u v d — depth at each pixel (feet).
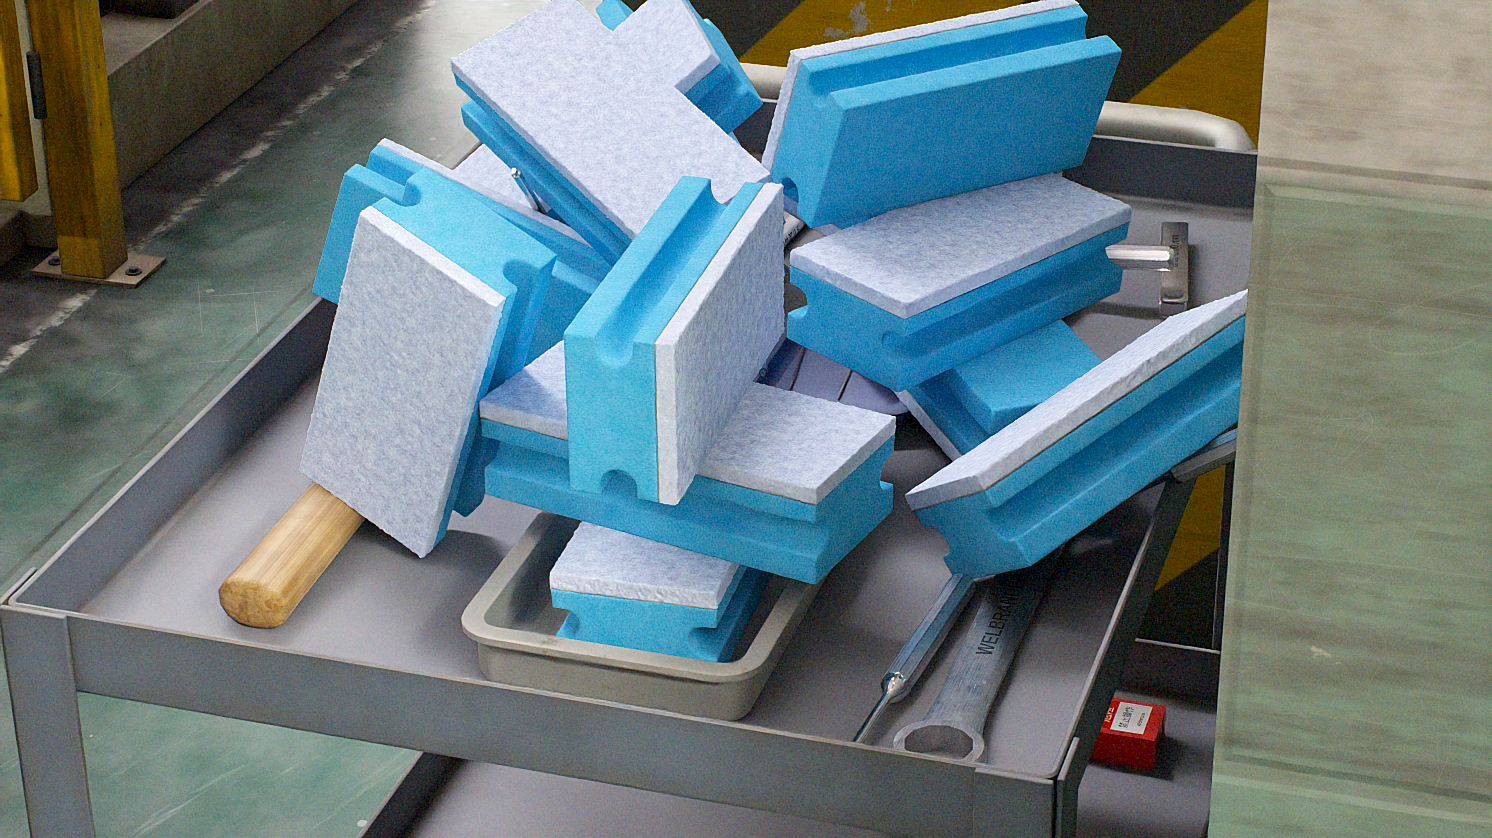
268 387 4.777
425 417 4.200
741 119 4.970
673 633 4.047
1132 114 5.700
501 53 4.796
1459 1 2.675
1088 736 3.907
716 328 3.994
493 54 4.796
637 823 5.620
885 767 3.764
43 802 4.212
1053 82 4.635
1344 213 2.796
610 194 4.595
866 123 4.461
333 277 4.777
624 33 5.037
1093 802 5.666
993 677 4.060
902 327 4.383
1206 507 7.137
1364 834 3.090
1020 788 3.702
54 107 11.611
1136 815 5.628
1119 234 4.704
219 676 4.027
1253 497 2.956
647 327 3.851
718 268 4.003
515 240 4.097
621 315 3.926
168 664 4.044
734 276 4.052
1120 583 4.327
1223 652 3.045
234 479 4.624
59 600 4.216
